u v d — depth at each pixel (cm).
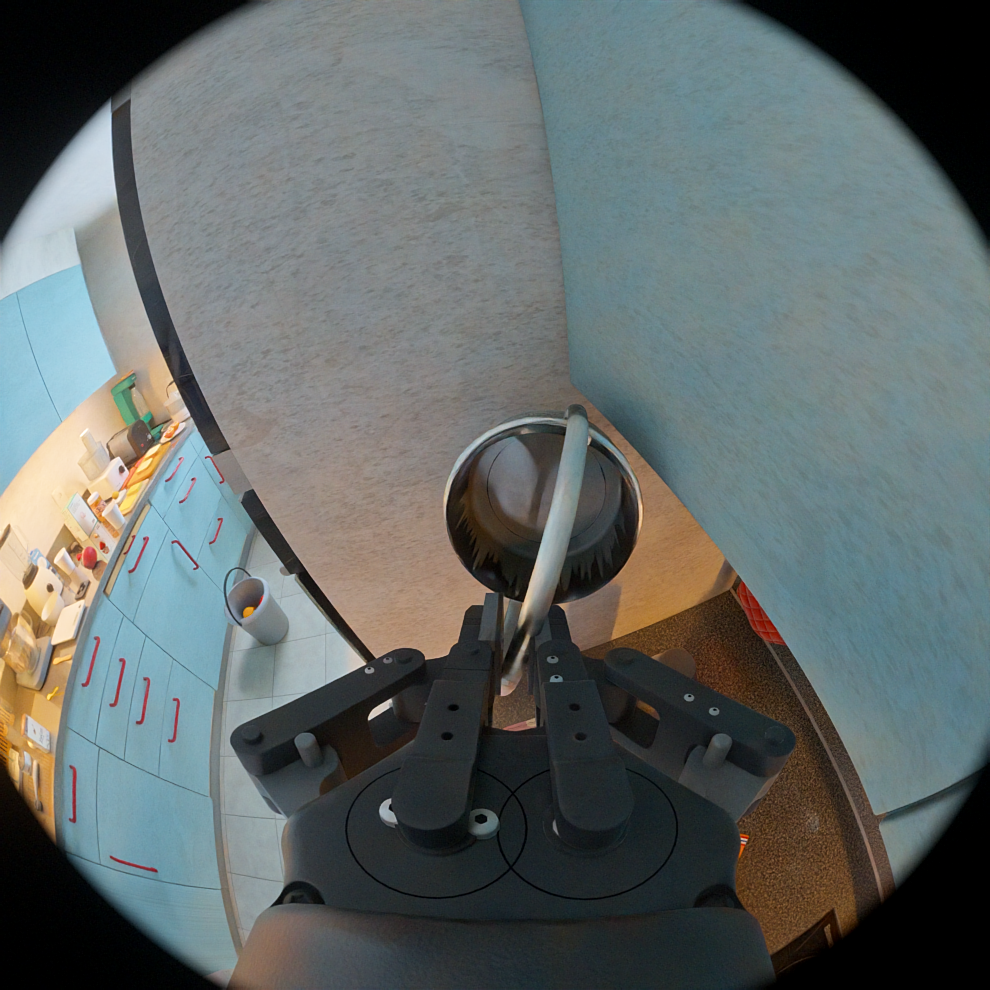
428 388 26.1
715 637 55.2
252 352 20.8
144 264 14.1
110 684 74.5
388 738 9.2
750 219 7.6
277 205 15.5
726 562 54.1
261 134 11.9
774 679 46.9
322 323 21.2
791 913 16.5
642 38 5.5
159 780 74.8
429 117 14.3
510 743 7.1
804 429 9.0
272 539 30.9
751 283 9.0
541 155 17.2
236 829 94.8
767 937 14.9
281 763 6.4
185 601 137.9
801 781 33.1
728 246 9.1
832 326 6.7
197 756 102.9
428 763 5.7
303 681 152.7
